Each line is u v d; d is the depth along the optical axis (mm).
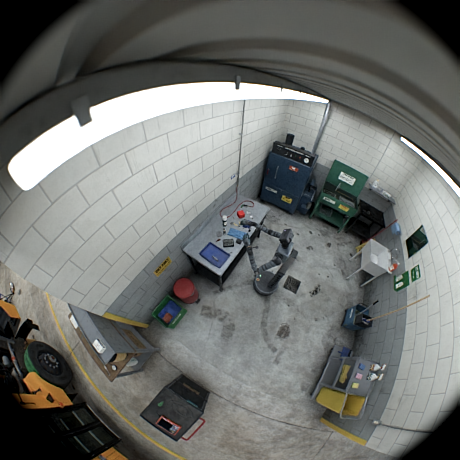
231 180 2549
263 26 54
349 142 2809
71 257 755
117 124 155
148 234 1474
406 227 2117
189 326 2267
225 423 1238
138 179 1090
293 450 777
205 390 1518
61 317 1722
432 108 53
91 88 88
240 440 1010
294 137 3507
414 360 689
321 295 2734
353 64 83
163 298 2285
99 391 1106
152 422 709
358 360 1268
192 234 2233
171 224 1746
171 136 1151
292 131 3421
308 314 2500
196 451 765
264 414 1366
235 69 269
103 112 121
